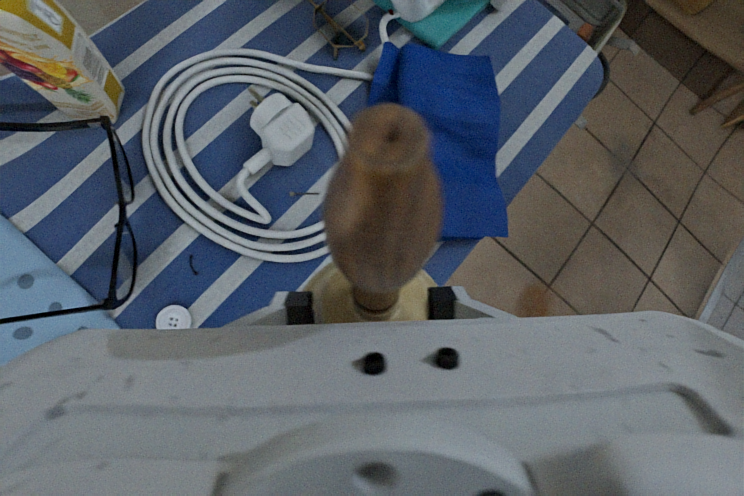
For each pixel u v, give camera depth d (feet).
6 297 0.911
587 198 4.683
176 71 1.092
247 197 1.024
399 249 0.241
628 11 5.523
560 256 4.461
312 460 0.189
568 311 4.341
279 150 1.003
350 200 0.217
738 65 4.786
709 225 4.974
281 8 1.207
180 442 0.257
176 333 0.380
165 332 0.383
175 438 0.260
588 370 0.310
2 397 0.290
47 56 0.781
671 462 0.179
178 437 0.261
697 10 4.732
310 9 1.223
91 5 1.184
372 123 0.198
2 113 1.001
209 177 1.062
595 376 0.302
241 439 0.261
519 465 0.216
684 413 0.267
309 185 1.106
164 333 0.380
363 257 0.249
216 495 0.212
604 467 0.184
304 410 0.284
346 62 1.205
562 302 4.350
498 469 0.197
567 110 1.315
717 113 5.406
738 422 0.250
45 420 0.272
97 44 1.082
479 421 0.274
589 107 4.980
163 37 1.121
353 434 0.194
